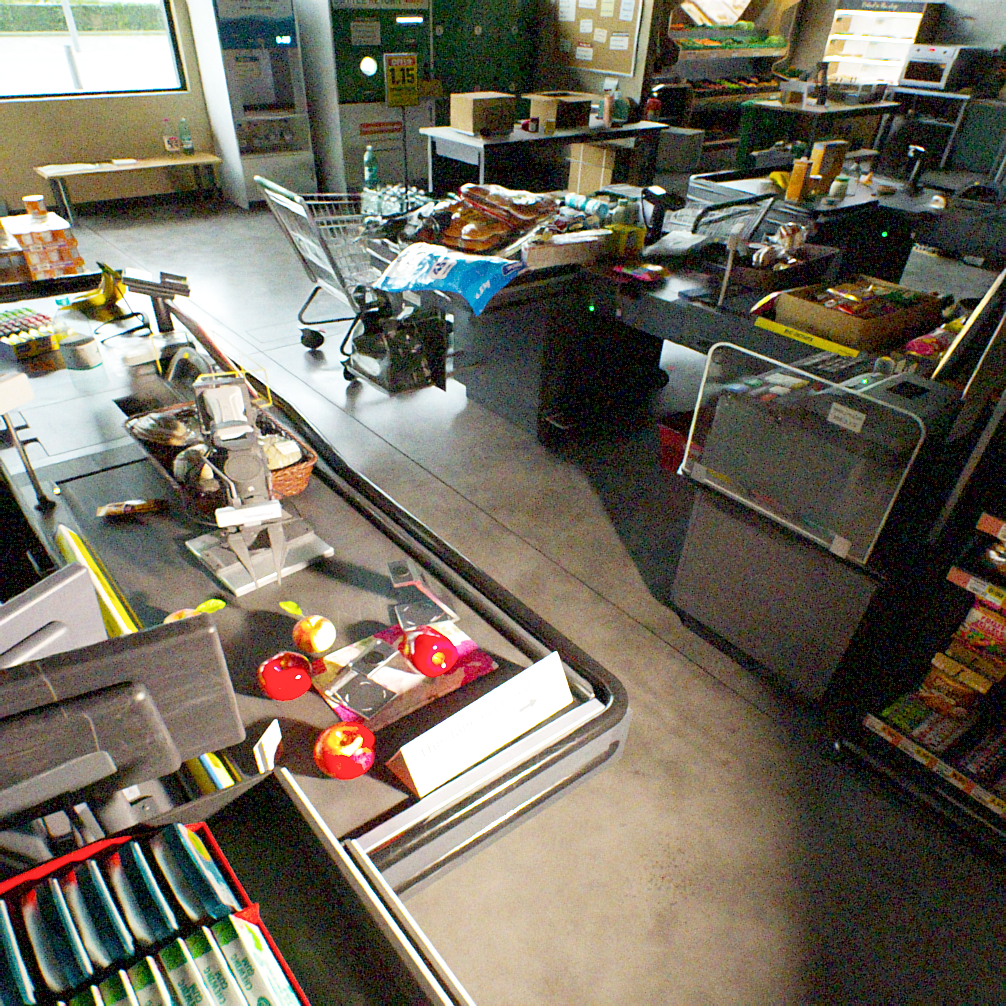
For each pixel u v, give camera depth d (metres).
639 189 3.461
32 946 0.448
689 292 2.758
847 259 4.216
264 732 1.138
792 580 2.034
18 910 0.475
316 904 0.541
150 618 1.332
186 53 6.283
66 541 1.440
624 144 7.347
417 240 3.223
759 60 10.122
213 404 1.418
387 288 2.913
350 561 1.476
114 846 0.513
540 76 7.821
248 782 0.585
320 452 1.811
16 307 2.558
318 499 1.648
